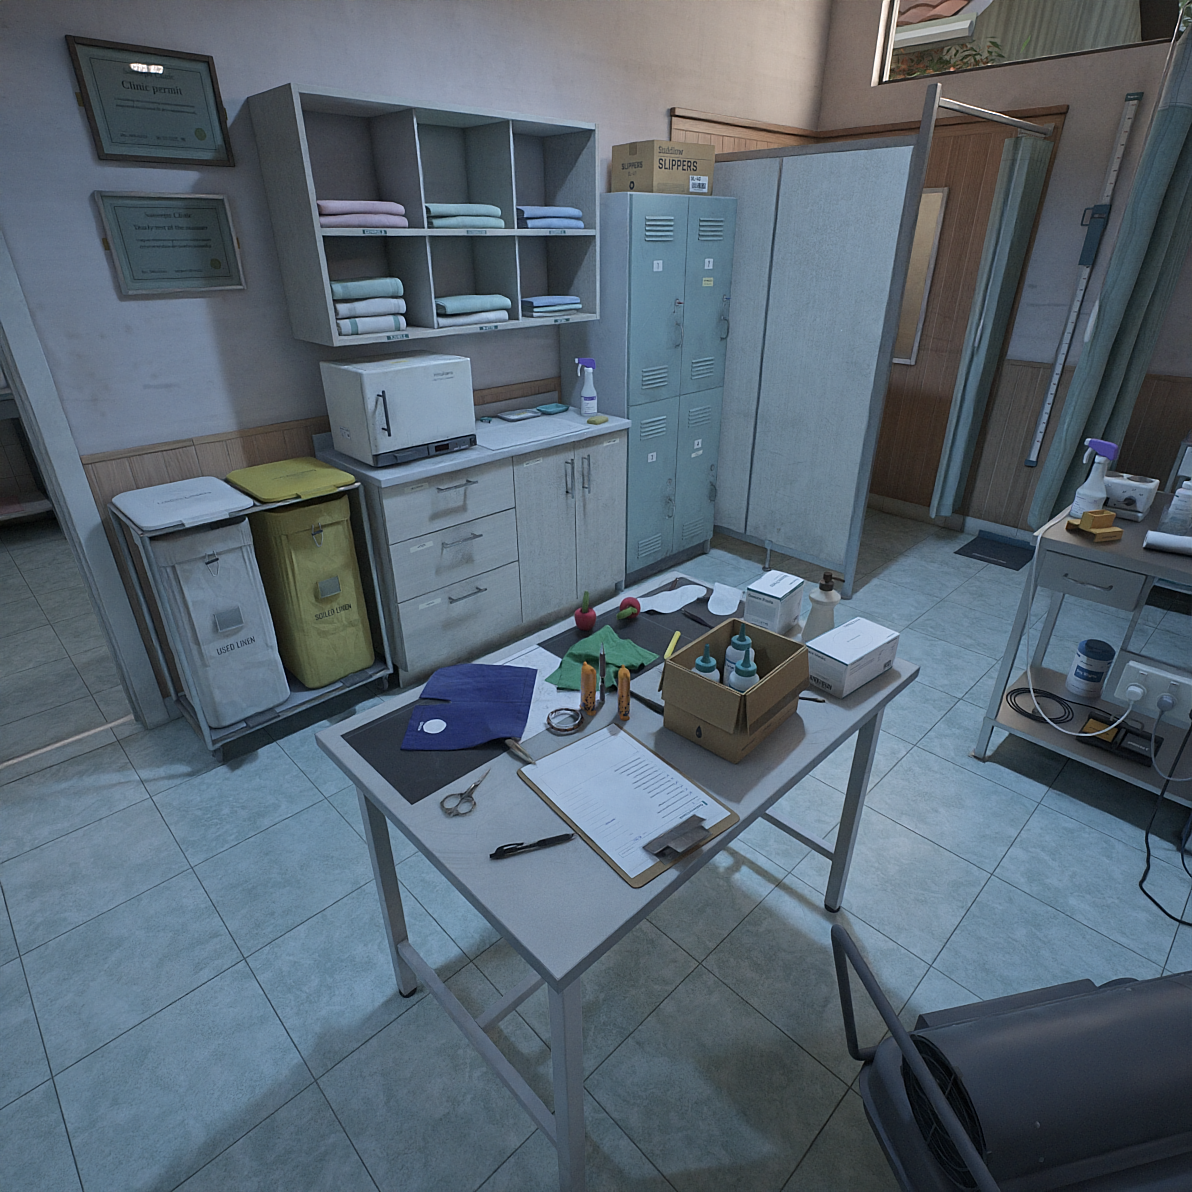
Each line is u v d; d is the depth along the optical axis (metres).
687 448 3.515
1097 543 1.995
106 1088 1.493
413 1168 1.362
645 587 1.891
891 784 2.311
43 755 2.455
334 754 1.285
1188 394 3.325
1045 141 3.267
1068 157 3.368
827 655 1.425
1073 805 2.223
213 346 2.333
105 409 2.184
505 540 2.842
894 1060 1.281
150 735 2.552
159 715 2.585
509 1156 1.381
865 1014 1.629
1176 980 1.212
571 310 2.998
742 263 3.314
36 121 1.874
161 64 2.006
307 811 2.212
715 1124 1.428
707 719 1.243
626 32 3.034
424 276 2.493
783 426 3.436
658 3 3.098
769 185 3.102
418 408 2.455
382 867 1.472
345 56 2.326
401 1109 1.455
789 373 3.322
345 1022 1.616
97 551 2.280
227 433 2.438
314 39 2.250
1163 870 1.994
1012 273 3.523
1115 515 2.172
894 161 2.720
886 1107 1.258
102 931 1.831
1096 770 2.368
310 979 1.710
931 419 4.195
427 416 2.490
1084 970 1.724
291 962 1.751
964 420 3.748
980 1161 0.852
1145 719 2.337
